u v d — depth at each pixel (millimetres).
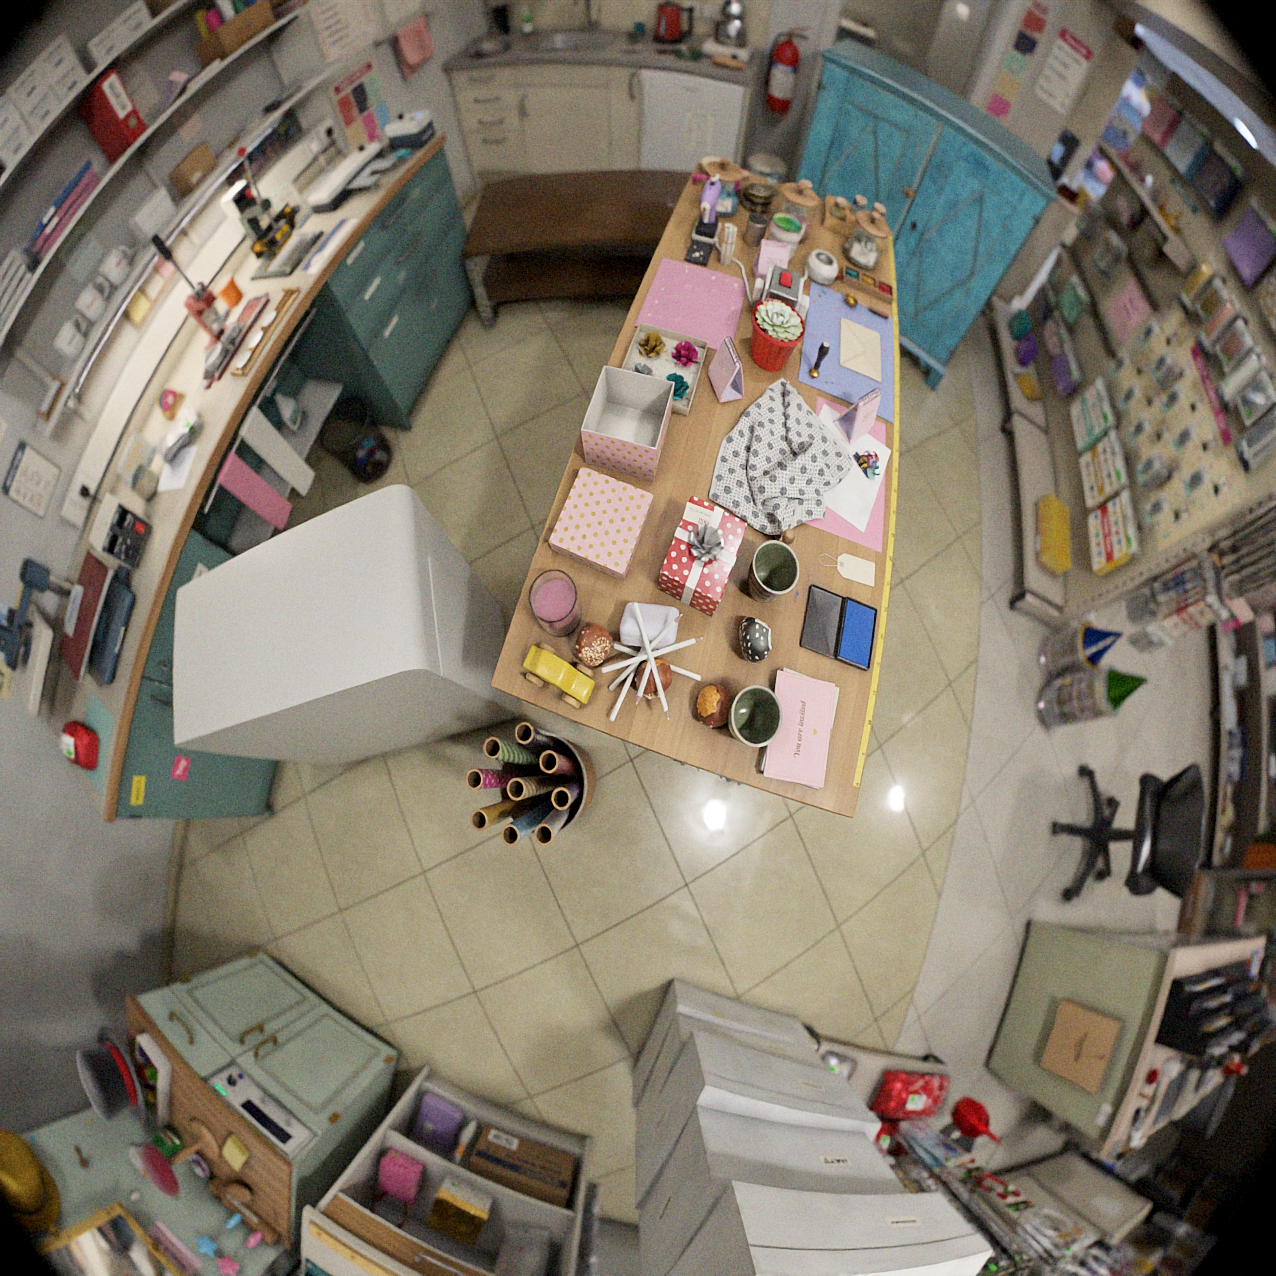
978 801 1560
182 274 772
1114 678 1192
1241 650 1399
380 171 1255
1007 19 702
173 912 1431
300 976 1424
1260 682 1151
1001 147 899
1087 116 855
